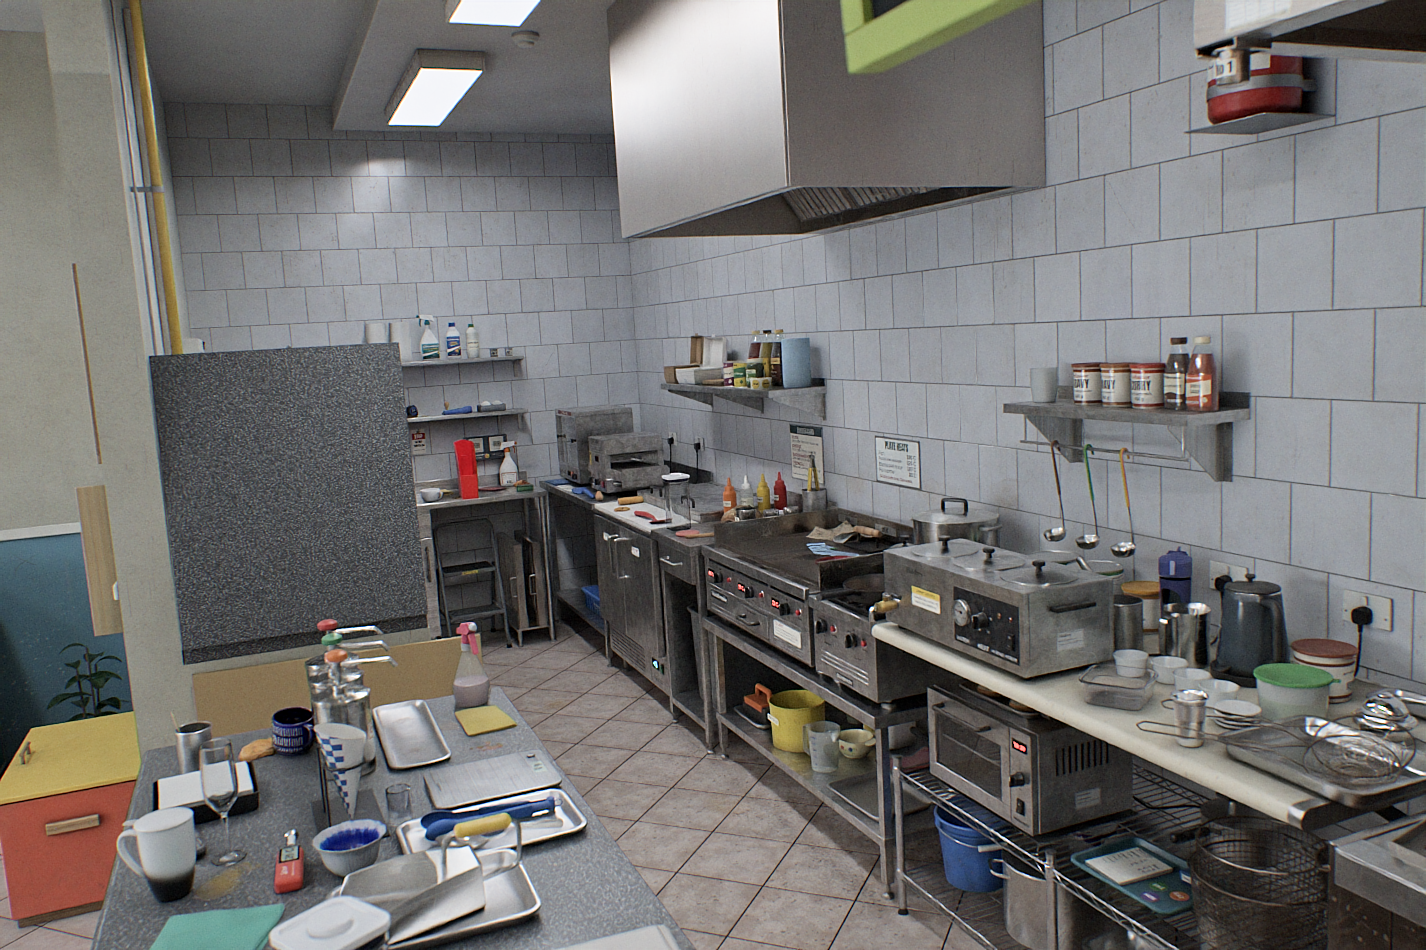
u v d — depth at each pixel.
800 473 4.983
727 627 4.302
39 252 4.530
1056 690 2.539
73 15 3.105
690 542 4.513
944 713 2.941
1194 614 2.607
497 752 2.389
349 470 3.528
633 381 6.960
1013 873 2.825
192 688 3.388
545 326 6.704
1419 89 2.235
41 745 3.866
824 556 4.094
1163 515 2.994
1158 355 2.951
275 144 6.017
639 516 5.227
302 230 6.113
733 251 5.423
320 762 2.105
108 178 3.177
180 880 1.805
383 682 3.559
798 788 4.195
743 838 3.810
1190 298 2.832
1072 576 2.662
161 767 2.415
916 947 3.091
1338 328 2.455
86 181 3.157
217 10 4.313
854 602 3.411
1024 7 3.195
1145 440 3.026
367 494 3.548
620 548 5.316
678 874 3.584
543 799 2.070
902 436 4.170
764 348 4.970
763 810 4.022
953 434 3.861
